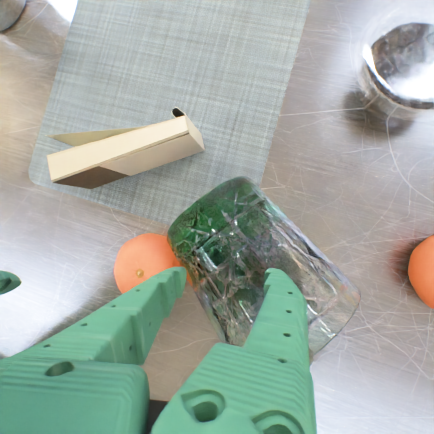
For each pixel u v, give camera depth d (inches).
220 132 9.29
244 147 9.14
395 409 8.10
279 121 9.10
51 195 10.19
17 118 10.61
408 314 8.19
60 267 9.96
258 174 9.01
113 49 10.08
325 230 8.68
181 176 9.40
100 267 9.73
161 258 8.05
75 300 9.80
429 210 8.28
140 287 3.84
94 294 9.70
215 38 9.52
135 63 9.91
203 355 9.01
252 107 9.18
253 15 9.36
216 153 9.27
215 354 2.00
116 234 9.71
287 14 9.19
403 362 8.14
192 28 9.66
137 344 3.34
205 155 9.32
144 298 3.56
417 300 8.18
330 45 9.00
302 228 8.79
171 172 9.46
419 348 8.10
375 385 8.21
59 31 10.56
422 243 7.65
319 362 8.48
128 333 3.17
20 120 10.58
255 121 9.13
